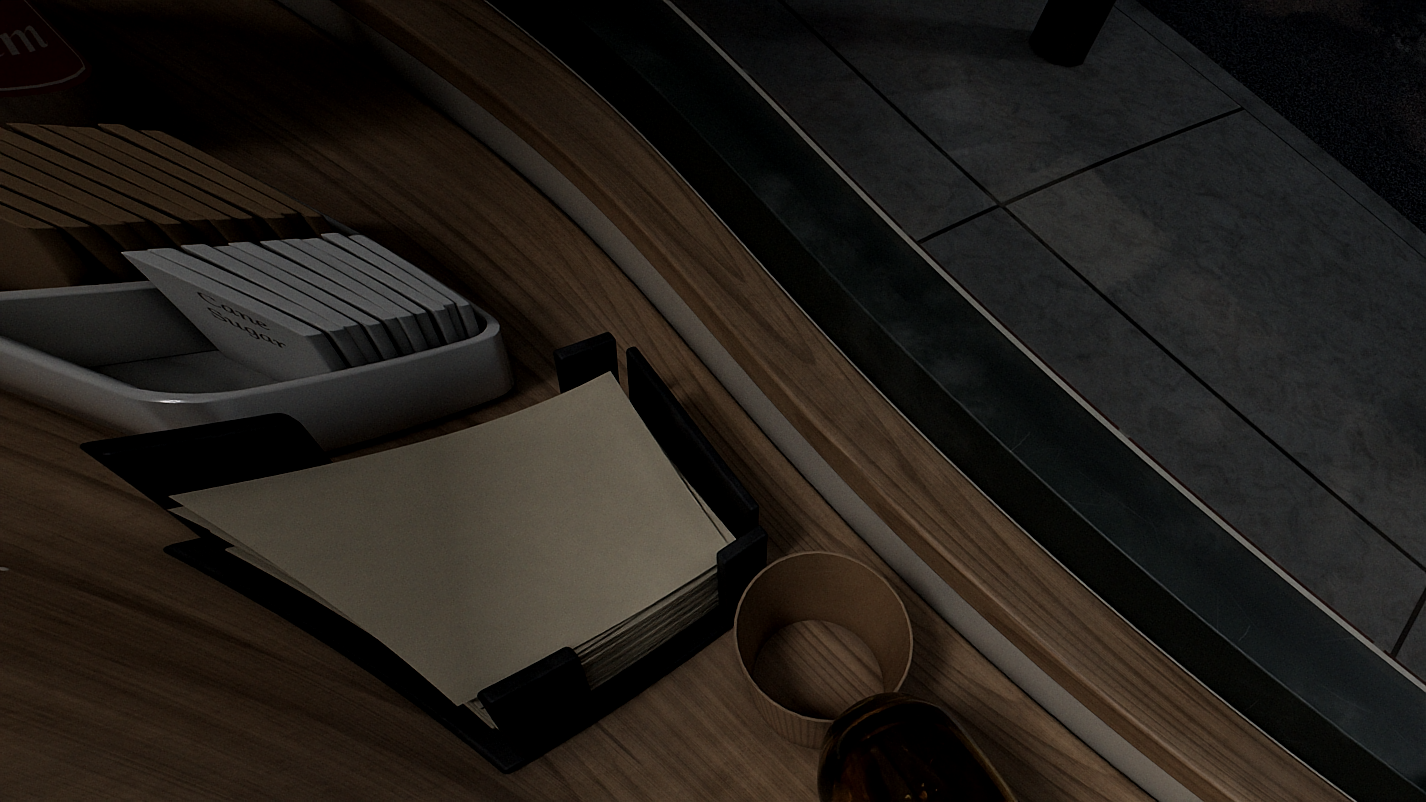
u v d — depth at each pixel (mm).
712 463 354
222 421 282
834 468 434
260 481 269
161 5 393
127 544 278
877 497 429
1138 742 446
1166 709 453
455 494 292
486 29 422
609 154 421
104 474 286
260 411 286
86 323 290
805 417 423
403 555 274
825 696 387
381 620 261
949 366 450
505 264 395
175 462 256
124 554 276
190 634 271
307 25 420
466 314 322
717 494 366
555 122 412
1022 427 457
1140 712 443
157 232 290
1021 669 458
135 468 252
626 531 324
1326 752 471
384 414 316
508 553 291
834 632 410
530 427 319
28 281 291
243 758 260
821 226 446
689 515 349
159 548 280
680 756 323
